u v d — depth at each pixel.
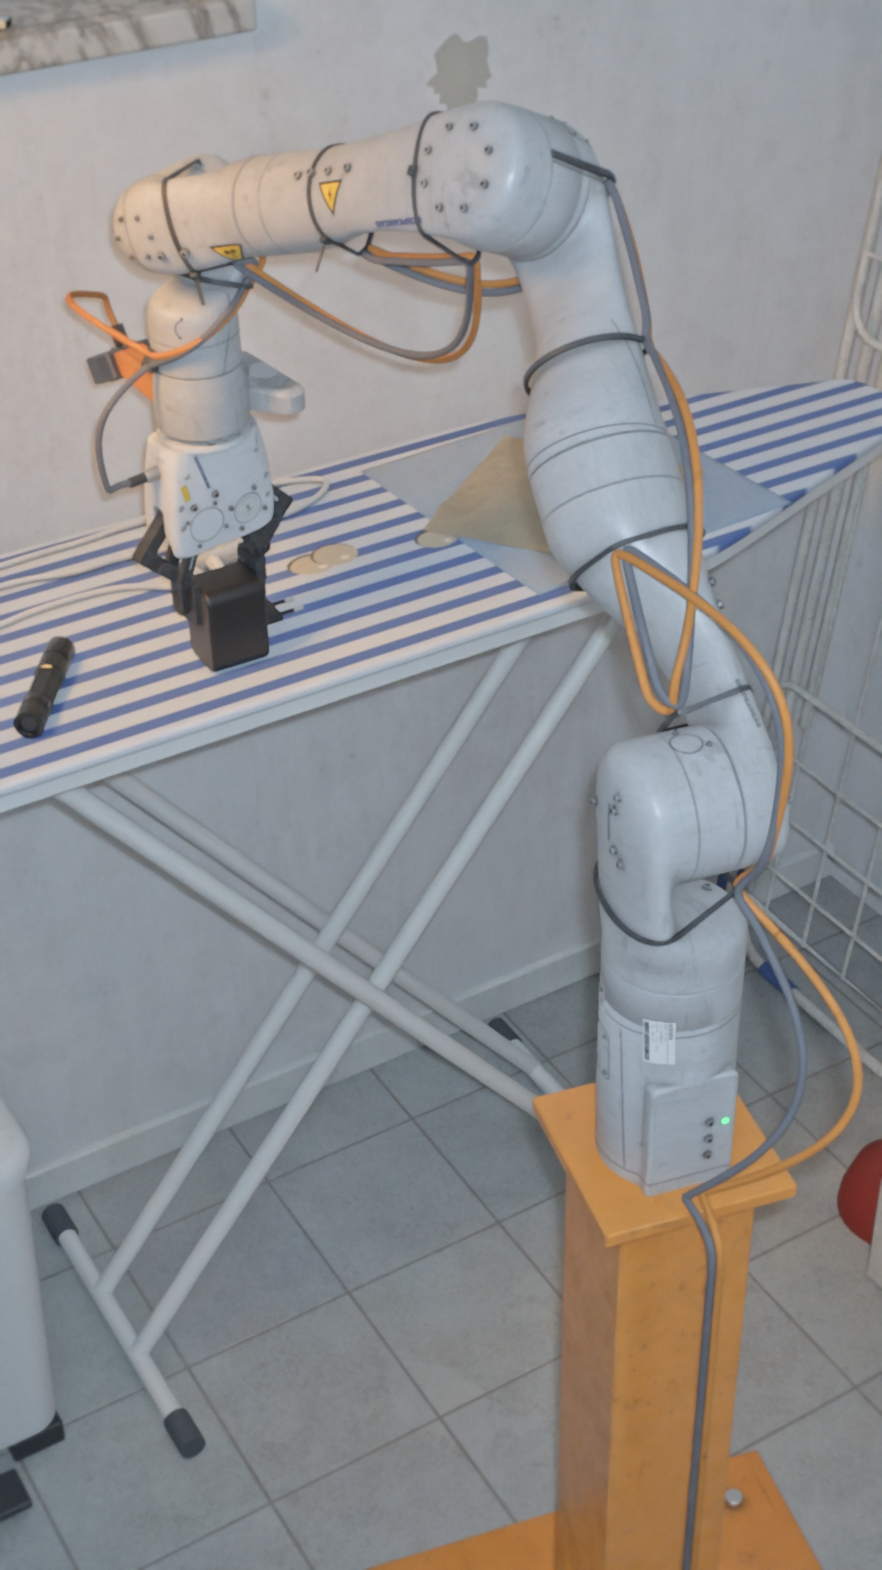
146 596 1.858
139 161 1.864
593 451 1.256
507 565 1.889
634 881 1.238
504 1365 2.240
